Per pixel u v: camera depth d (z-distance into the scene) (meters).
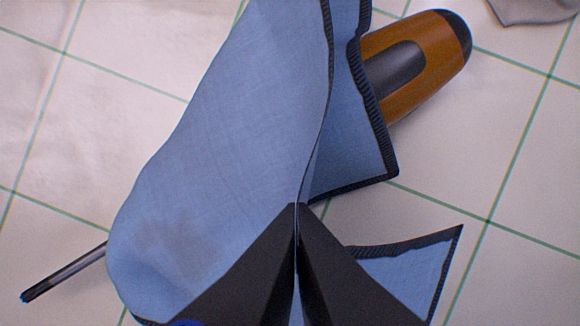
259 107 0.165
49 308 0.200
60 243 0.199
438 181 0.190
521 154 0.188
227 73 0.172
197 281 0.172
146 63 0.194
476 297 0.191
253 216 0.173
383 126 0.161
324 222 0.193
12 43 0.197
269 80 0.165
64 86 0.196
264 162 0.165
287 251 0.101
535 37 0.186
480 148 0.189
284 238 0.104
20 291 0.200
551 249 0.189
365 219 0.192
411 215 0.191
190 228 0.169
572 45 0.186
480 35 0.187
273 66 0.164
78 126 0.197
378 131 0.162
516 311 0.190
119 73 0.195
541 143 0.187
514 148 0.188
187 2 0.193
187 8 0.193
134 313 0.190
